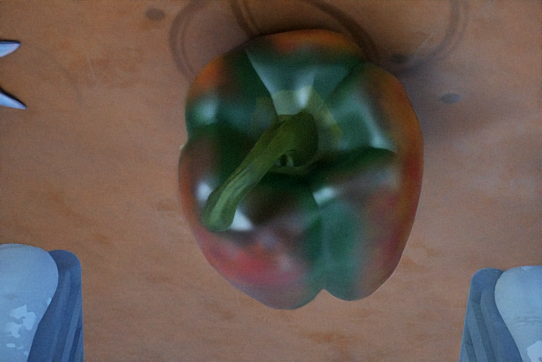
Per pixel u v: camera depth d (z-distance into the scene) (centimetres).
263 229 33.3
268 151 32.4
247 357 59.4
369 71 34.7
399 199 33.9
